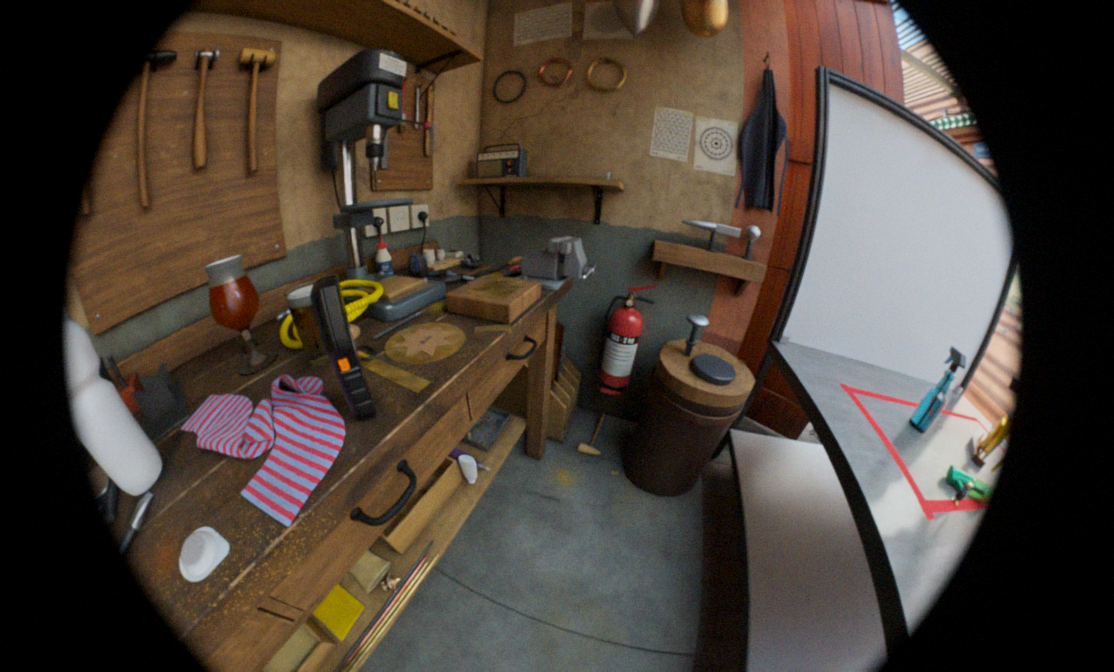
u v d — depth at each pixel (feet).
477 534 2.656
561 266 2.337
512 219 3.904
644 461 3.194
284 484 0.508
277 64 0.821
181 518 0.234
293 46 0.856
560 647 1.502
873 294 1.878
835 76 1.091
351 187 1.639
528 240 3.954
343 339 0.646
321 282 0.606
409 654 1.238
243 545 0.301
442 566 2.218
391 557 1.691
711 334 3.444
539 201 3.636
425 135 2.484
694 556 2.292
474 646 1.454
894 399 1.417
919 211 1.130
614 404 4.584
